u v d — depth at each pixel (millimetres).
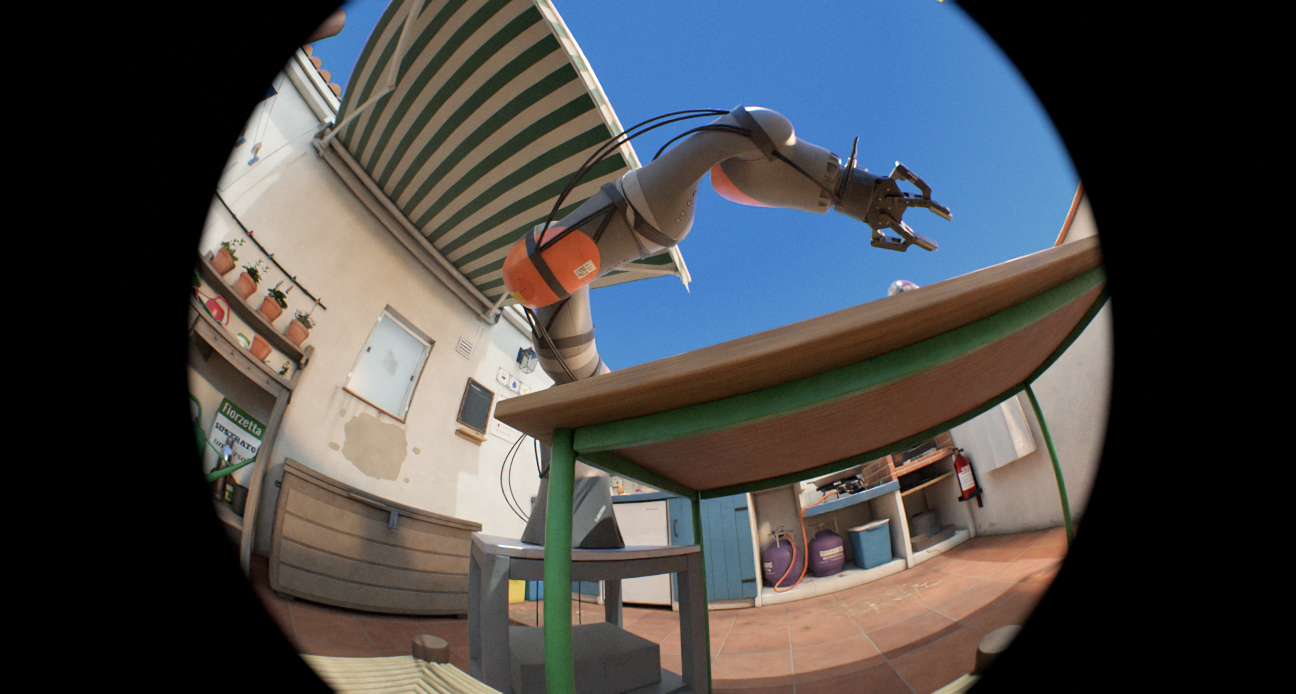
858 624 643
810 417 365
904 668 250
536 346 564
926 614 444
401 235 1570
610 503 599
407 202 1452
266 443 395
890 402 359
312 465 760
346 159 1005
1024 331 213
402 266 1625
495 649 228
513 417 321
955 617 313
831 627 715
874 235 325
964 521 952
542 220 1505
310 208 847
